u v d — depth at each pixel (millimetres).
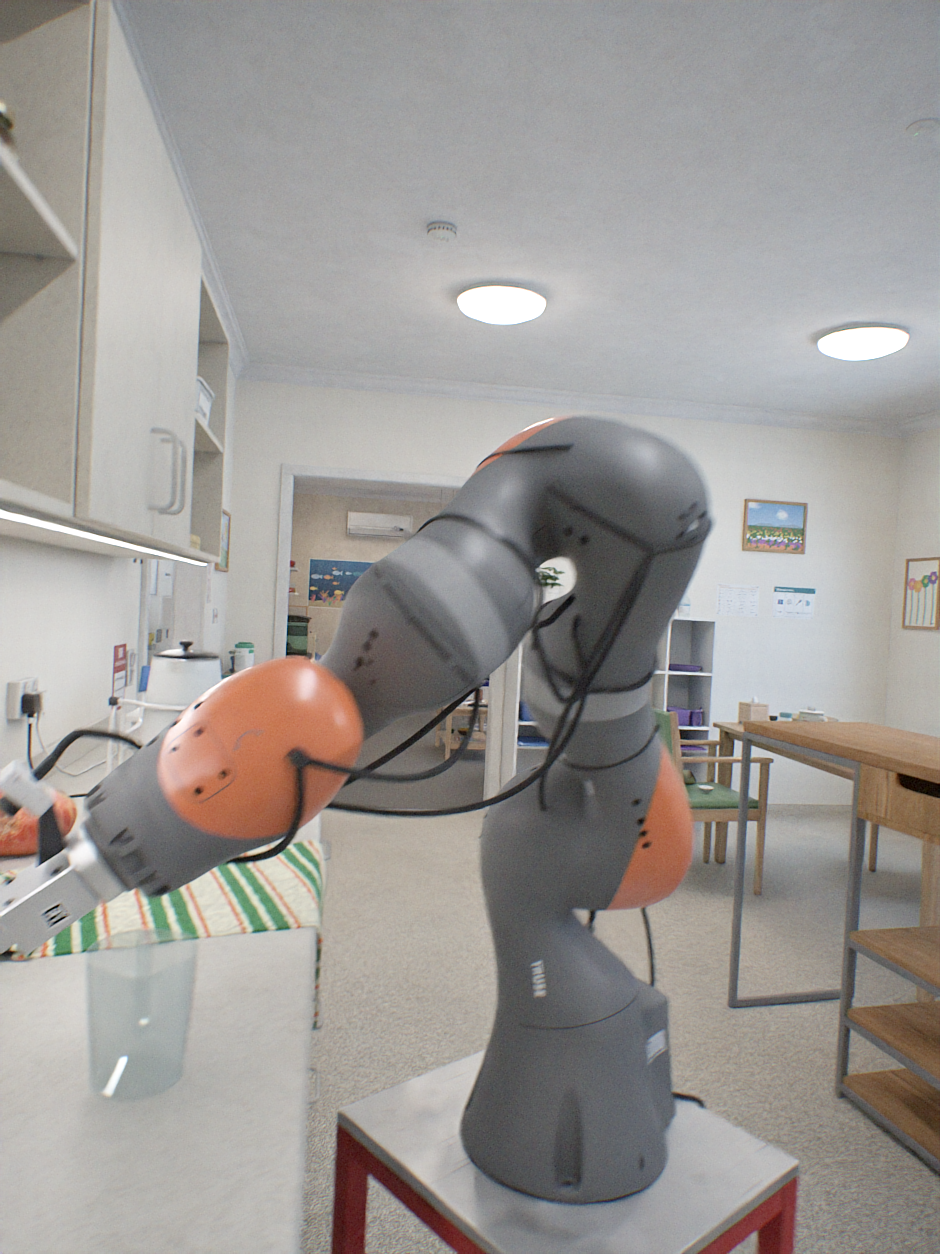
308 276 3741
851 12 1956
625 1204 920
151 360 1441
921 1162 2184
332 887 4028
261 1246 585
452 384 5386
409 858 4542
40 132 1090
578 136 2526
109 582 2488
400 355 4878
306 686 654
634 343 4446
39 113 1089
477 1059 1198
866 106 2309
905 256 3234
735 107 2343
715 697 5787
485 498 775
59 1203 616
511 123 2476
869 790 2391
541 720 905
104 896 624
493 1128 968
